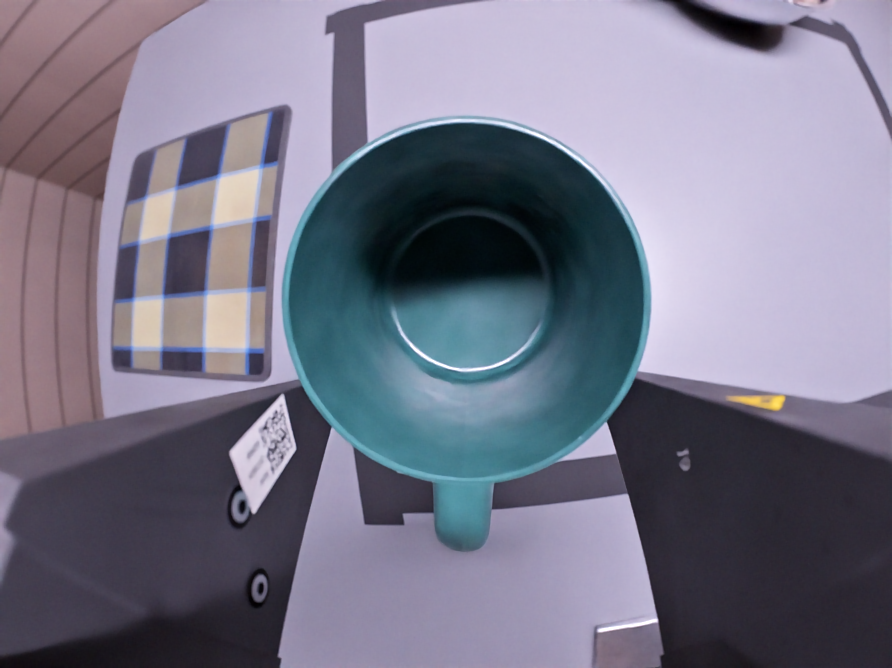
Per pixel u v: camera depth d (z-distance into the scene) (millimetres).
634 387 84
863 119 240
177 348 354
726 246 279
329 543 329
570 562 296
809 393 263
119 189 384
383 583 321
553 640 296
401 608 318
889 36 209
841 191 253
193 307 351
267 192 339
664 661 54
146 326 363
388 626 320
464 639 309
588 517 295
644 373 90
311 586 332
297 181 338
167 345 356
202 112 363
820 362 261
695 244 284
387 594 320
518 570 303
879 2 202
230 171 347
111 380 378
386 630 320
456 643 310
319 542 331
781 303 270
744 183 275
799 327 266
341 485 327
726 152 277
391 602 320
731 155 277
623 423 90
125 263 372
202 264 350
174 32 384
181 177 359
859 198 248
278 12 352
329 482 329
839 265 256
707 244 282
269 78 348
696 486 55
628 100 292
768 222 271
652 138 289
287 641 338
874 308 247
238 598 52
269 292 336
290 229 338
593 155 298
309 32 343
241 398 70
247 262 341
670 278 288
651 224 290
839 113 248
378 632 322
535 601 300
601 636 279
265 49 352
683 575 54
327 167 333
